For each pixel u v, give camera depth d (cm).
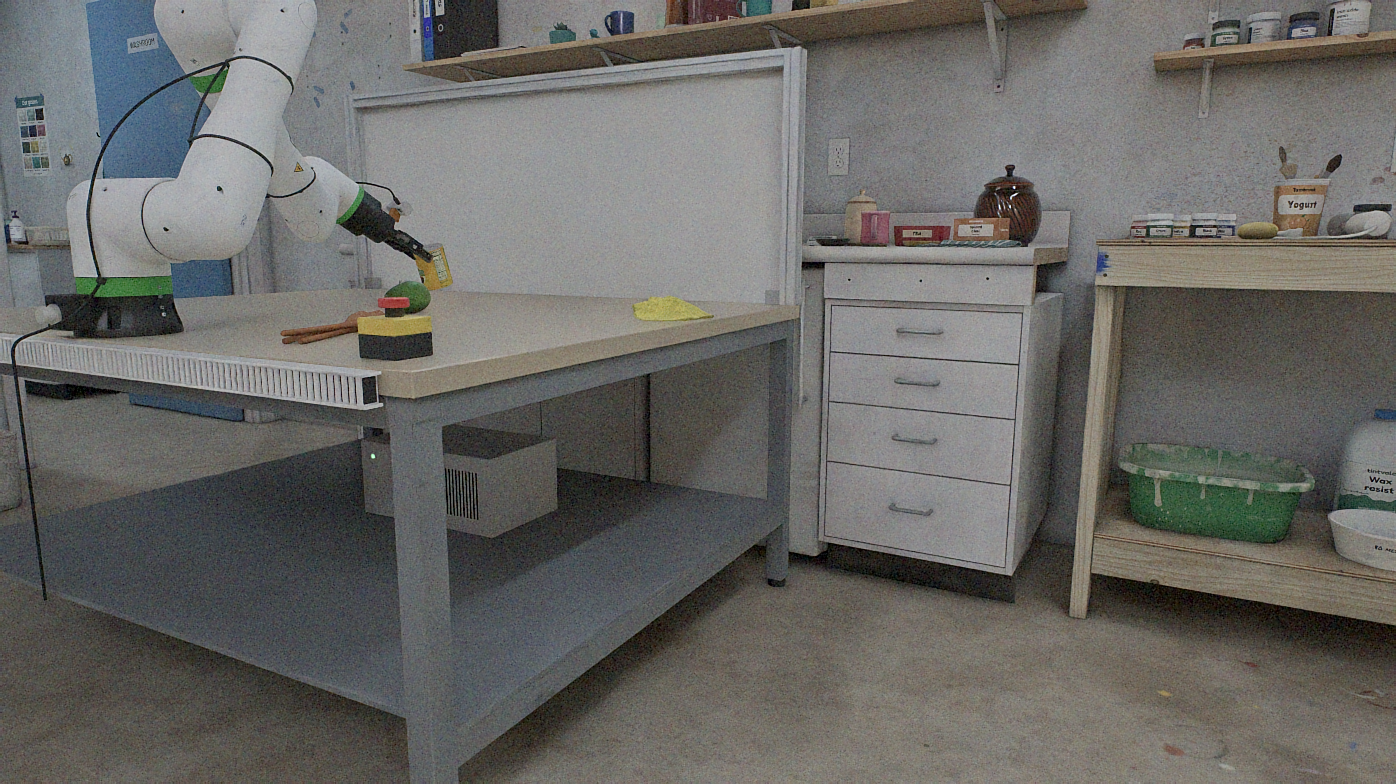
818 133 277.4
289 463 257.2
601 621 151.0
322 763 149.0
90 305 136.8
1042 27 241.0
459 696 125.9
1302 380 223.2
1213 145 225.3
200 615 152.8
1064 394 252.3
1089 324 246.2
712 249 225.8
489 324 162.4
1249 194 223.0
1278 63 216.0
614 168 235.9
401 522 109.8
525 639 144.0
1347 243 168.1
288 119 402.5
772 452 220.3
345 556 181.6
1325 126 213.2
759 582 228.9
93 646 191.6
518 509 200.5
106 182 137.5
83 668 181.7
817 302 224.7
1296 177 217.6
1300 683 177.2
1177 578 195.7
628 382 255.0
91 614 207.9
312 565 176.5
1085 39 236.2
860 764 149.2
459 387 111.0
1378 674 181.1
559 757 151.0
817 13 241.6
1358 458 202.7
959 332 205.3
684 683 176.4
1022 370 199.5
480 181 258.2
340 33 377.4
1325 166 214.4
